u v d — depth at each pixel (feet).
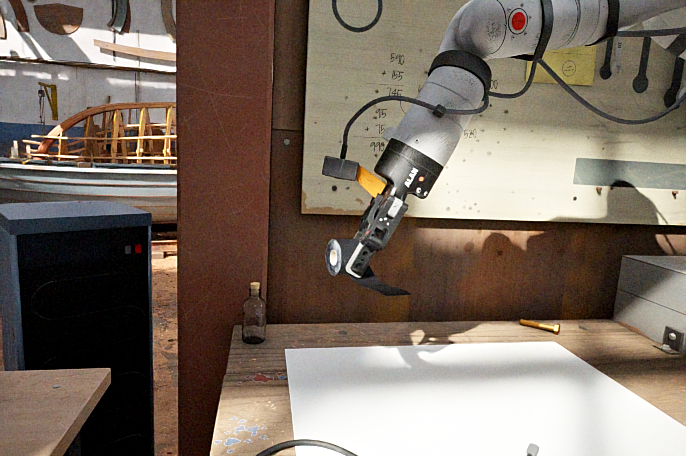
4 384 2.238
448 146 1.673
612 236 3.201
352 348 2.423
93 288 3.654
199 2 2.361
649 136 3.033
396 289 1.582
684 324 2.586
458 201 2.855
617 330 2.940
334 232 2.816
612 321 3.112
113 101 31.602
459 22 1.701
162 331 9.309
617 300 3.075
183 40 2.378
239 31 2.421
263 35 2.447
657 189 3.117
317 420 1.746
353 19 2.545
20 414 2.002
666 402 2.048
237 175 2.548
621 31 1.708
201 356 2.690
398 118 2.691
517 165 2.888
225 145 2.508
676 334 2.624
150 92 31.944
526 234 3.070
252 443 1.595
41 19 29.907
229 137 2.505
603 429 1.795
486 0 1.563
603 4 1.666
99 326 3.733
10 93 30.351
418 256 2.949
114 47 30.739
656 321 2.769
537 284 3.154
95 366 3.690
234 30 2.416
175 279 13.037
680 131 3.071
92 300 3.613
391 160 1.688
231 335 2.702
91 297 3.654
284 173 2.696
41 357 3.465
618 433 1.773
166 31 31.467
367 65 2.604
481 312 3.109
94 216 3.576
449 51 1.662
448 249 2.981
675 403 2.044
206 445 2.793
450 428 1.743
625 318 3.004
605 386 2.156
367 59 2.598
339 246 1.793
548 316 3.216
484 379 2.157
